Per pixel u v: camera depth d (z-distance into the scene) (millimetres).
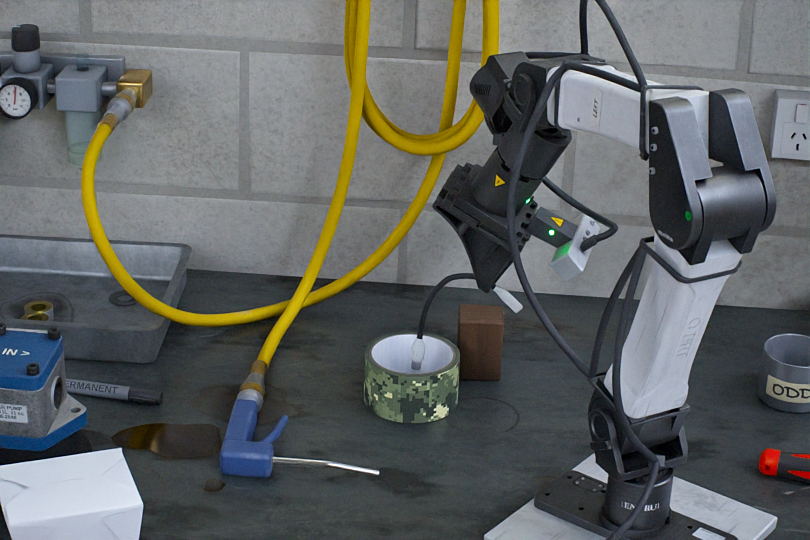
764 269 2047
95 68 1982
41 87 1958
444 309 2023
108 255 1798
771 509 1640
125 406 1788
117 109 1893
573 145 2002
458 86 1981
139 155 2060
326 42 1973
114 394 1793
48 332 1635
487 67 1646
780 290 2057
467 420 1787
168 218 2094
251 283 2072
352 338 1948
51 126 2053
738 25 1914
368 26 1851
